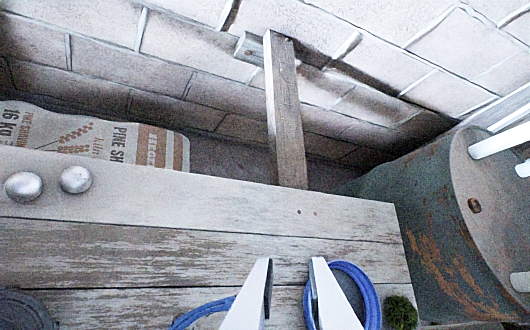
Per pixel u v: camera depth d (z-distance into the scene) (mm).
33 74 1101
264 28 949
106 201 493
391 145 1727
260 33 967
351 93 1268
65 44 976
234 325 104
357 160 1900
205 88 1206
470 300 751
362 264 694
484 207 775
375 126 1509
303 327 567
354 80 1196
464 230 696
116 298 448
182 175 573
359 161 1915
